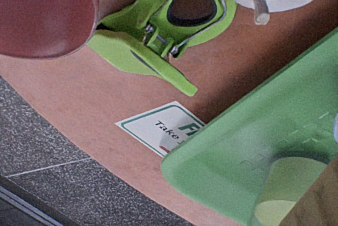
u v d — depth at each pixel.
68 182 2.704
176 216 2.652
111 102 0.476
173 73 0.309
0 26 0.339
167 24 0.357
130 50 0.336
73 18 0.317
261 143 0.448
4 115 2.345
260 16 0.247
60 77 0.469
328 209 0.099
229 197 0.516
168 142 0.501
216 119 0.407
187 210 0.604
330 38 0.310
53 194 2.883
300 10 0.334
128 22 0.367
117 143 0.531
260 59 0.379
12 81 0.496
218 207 0.518
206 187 0.511
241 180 0.505
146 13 0.345
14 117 2.333
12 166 2.750
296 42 0.356
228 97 0.423
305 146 0.434
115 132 0.515
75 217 3.054
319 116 0.399
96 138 0.535
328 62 0.340
